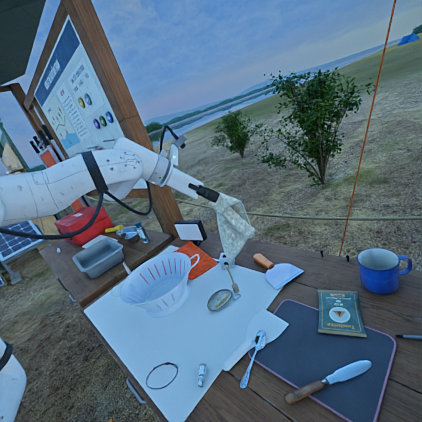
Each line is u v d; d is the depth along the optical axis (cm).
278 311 66.8
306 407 45.8
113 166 46.6
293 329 60.5
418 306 55.8
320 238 216.3
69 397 155.1
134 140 115.6
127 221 454.8
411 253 167.8
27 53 193.9
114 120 120.1
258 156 572.6
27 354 206.7
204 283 88.7
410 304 56.9
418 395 42.1
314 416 44.2
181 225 114.4
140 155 57.5
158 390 58.1
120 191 53.4
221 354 61.0
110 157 47.0
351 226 216.9
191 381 57.4
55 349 200.6
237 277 85.6
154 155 60.1
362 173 306.0
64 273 139.9
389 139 382.9
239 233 76.0
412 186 242.0
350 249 191.2
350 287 66.6
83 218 172.2
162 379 60.3
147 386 59.8
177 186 61.8
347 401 44.2
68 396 156.0
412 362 46.6
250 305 72.2
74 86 131.5
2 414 41.5
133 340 75.2
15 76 223.4
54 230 485.9
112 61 106.6
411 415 40.1
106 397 146.6
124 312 89.0
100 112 126.0
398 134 389.7
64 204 44.4
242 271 87.7
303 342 56.7
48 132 199.3
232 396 51.8
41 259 422.0
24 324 251.1
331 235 214.9
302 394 46.2
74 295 113.2
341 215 237.7
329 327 57.3
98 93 117.5
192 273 96.2
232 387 53.4
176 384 57.9
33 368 189.3
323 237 216.1
